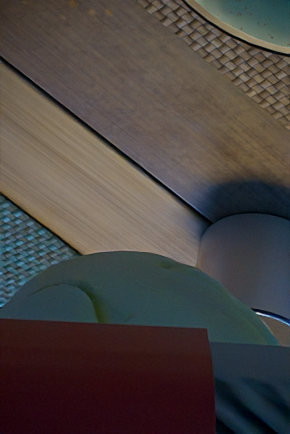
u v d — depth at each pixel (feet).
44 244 2.690
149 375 0.299
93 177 2.495
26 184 2.543
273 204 2.492
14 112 2.363
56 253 2.712
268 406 0.301
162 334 0.330
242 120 2.298
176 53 2.177
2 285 2.847
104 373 0.299
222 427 0.298
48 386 0.292
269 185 2.444
